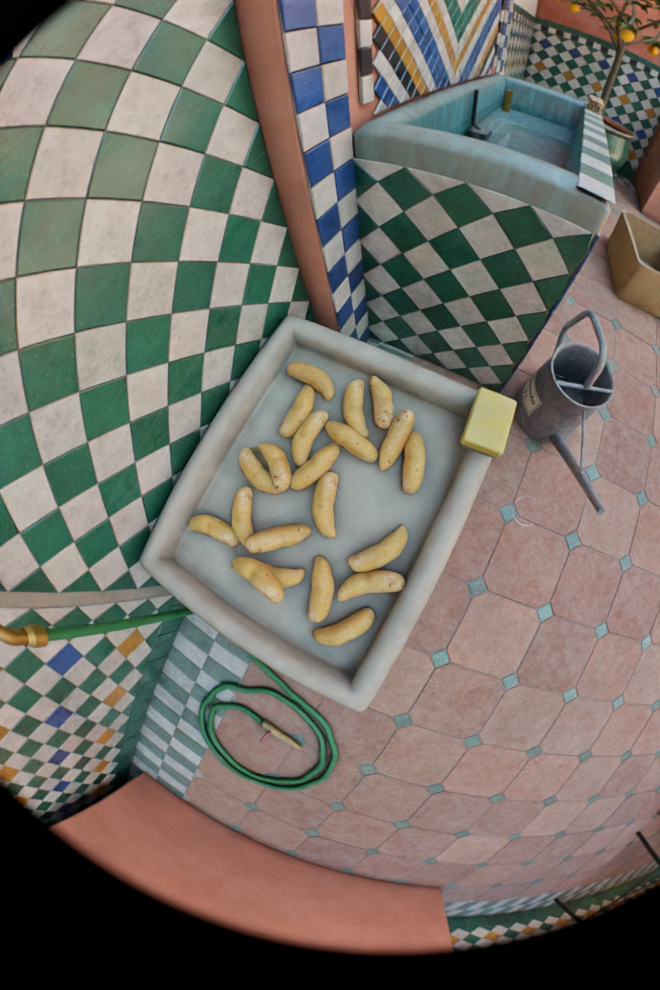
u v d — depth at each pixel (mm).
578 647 616
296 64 202
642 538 711
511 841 339
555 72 1069
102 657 342
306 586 468
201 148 242
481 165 350
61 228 150
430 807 439
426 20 270
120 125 137
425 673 610
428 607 670
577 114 658
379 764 507
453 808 434
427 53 353
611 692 552
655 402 861
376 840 373
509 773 479
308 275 577
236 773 448
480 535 729
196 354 427
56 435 233
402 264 604
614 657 594
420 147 360
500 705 570
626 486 766
